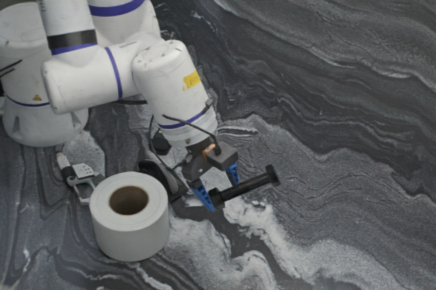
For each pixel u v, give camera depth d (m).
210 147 1.442
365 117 1.930
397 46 2.111
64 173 1.770
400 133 1.894
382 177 1.800
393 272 1.626
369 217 1.722
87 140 1.873
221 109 1.946
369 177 1.800
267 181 1.500
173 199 1.751
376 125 1.911
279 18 2.189
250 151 1.852
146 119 1.921
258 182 1.500
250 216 1.723
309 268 1.632
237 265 1.636
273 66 2.054
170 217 1.720
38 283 1.604
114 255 1.634
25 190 1.769
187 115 1.385
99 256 1.650
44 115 1.813
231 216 1.722
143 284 1.604
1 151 1.848
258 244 1.672
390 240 1.681
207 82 2.012
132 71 1.440
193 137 1.408
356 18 2.191
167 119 1.391
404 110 1.947
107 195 1.623
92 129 1.898
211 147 1.440
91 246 1.667
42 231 1.693
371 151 1.854
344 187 1.779
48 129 1.833
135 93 1.487
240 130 1.898
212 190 1.514
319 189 1.775
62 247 1.665
